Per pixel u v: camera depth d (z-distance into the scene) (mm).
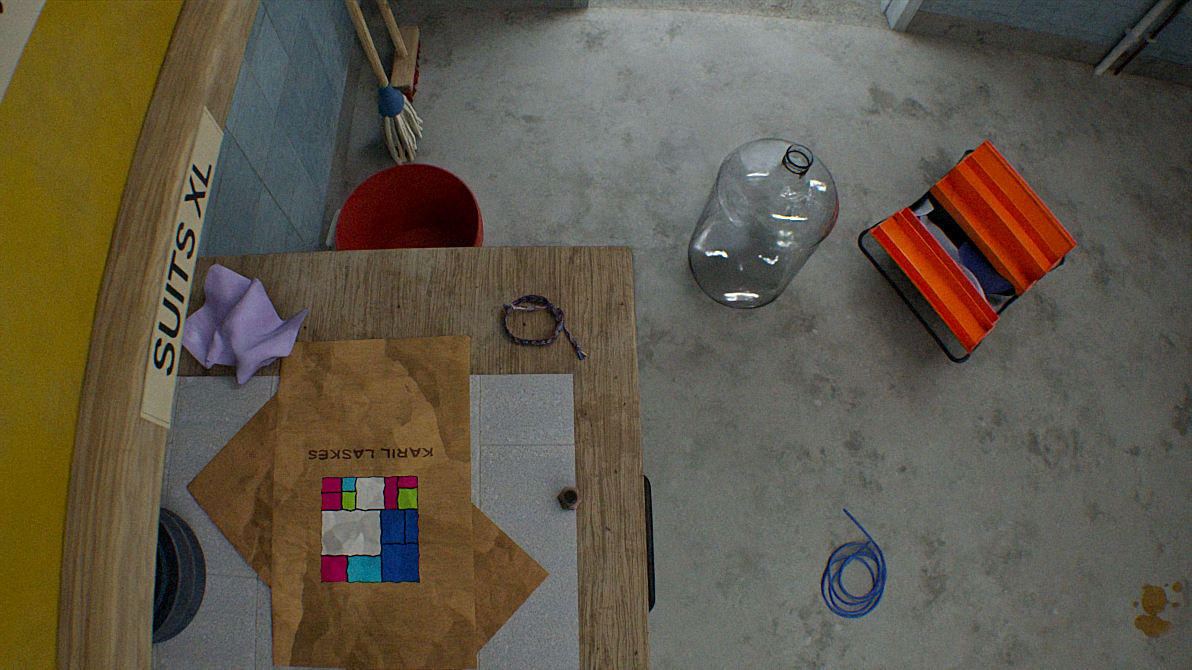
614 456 607
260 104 1144
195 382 614
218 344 600
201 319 632
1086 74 1947
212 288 620
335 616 550
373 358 627
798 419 1528
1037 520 1459
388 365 625
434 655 544
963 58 1920
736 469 1488
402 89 1721
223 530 569
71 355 176
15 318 149
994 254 1547
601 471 603
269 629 546
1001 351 1597
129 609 173
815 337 1592
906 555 1432
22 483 150
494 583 566
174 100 221
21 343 152
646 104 1792
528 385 624
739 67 1849
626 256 670
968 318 1488
